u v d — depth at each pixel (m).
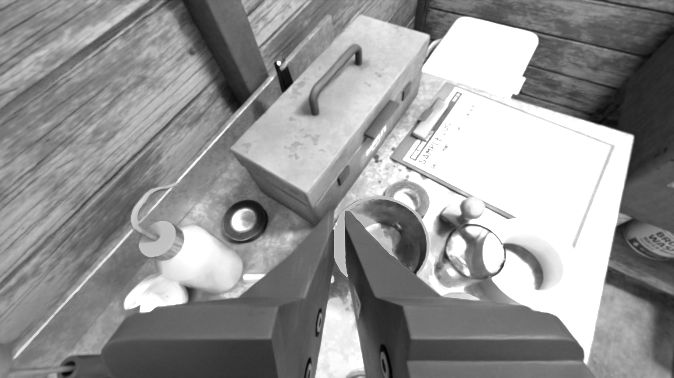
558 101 1.382
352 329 0.407
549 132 0.522
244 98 0.584
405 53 0.470
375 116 0.445
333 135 0.405
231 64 0.506
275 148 0.405
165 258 0.326
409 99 0.560
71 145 0.392
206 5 0.413
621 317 1.142
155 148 0.501
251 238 0.474
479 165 0.505
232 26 0.458
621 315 1.145
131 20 0.398
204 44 0.498
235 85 0.560
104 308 0.453
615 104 1.127
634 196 0.802
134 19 0.398
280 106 0.442
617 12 1.026
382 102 0.442
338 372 0.384
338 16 0.814
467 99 0.577
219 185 0.544
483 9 1.241
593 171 0.479
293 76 0.620
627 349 1.092
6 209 0.361
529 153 0.506
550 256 0.397
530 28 1.205
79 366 0.327
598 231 0.437
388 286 0.074
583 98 1.312
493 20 1.254
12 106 0.335
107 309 0.455
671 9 0.951
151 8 0.408
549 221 0.447
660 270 1.071
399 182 0.492
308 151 0.397
